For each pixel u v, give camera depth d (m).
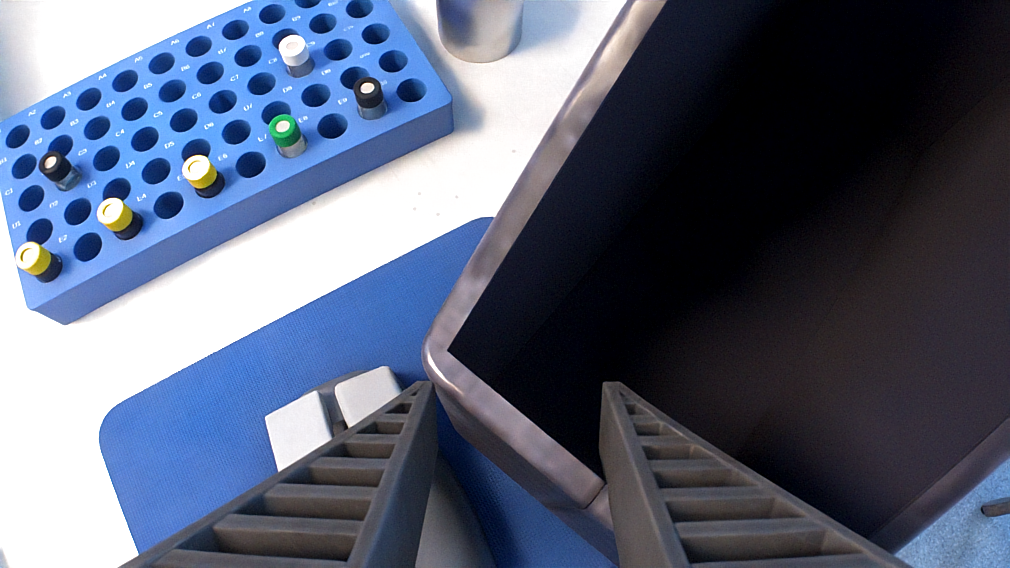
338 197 0.262
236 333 0.239
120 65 0.256
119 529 0.211
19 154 0.238
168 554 0.072
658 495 0.087
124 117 0.249
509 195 0.117
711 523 0.080
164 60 0.263
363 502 0.087
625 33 0.100
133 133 0.243
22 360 0.231
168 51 0.259
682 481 0.096
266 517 0.081
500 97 0.284
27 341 0.233
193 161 0.225
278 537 0.079
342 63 0.259
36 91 0.277
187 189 0.235
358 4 0.276
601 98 0.104
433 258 0.251
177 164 0.239
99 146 0.241
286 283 0.248
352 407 0.206
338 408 0.213
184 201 0.233
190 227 0.231
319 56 0.260
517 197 0.115
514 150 0.274
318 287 0.248
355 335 0.238
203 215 0.232
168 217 0.244
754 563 0.072
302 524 0.080
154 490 0.214
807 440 0.165
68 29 0.291
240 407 0.226
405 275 0.248
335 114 0.251
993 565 1.052
